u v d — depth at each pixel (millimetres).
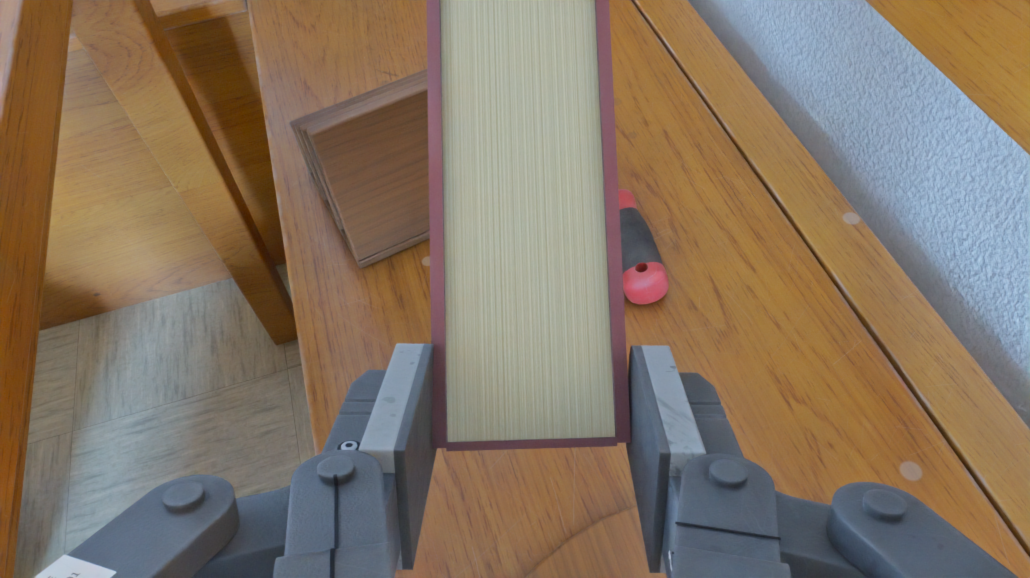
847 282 561
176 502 98
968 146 537
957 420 490
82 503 1012
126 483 1024
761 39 768
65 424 1087
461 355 147
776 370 522
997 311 555
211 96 980
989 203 533
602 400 146
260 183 1103
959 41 445
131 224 1092
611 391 146
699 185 630
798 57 713
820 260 579
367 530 95
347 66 766
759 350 532
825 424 495
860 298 551
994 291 552
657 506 115
